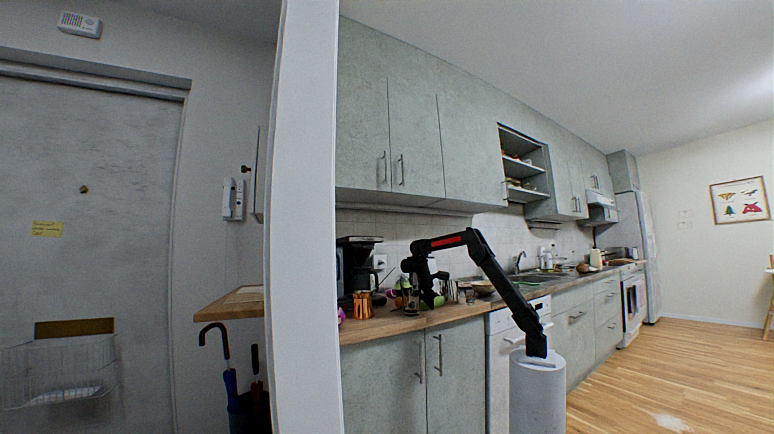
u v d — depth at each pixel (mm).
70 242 824
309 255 415
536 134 1882
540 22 1111
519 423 558
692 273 2401
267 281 402
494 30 1179
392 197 1185
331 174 450
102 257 876
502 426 953
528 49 1297
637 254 2421
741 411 975
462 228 1743
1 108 730
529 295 1099
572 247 2657
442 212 1539
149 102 1008
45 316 757
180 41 986
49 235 789
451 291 971
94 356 822
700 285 2329
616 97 1694
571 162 2146
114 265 895
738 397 1075
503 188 1504
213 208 1015
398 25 1156
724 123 1948
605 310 1703
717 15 946
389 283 1408
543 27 1139
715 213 2213
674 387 1286
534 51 1309
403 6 1048
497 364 966
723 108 1712
